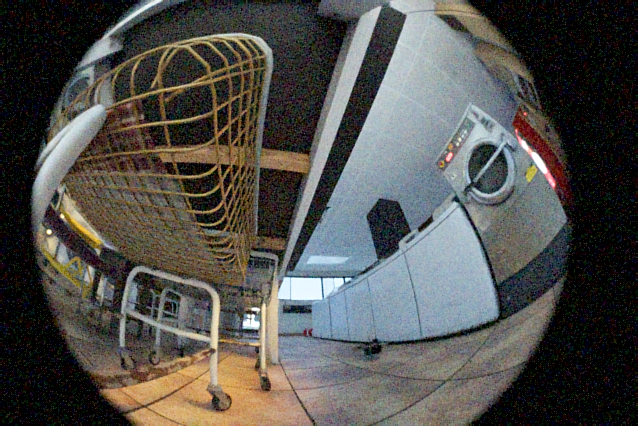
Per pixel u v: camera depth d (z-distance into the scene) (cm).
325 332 279.1
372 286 175.7
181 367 13.6
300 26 23.4
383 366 62.7
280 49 29.0
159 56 20.5
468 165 73.2
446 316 74.1
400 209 279.7
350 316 208.6
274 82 37.0
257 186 42.2
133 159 11.7
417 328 96.1
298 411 27.1
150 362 30.8
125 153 10.0
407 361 57.7
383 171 236.4
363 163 225.7
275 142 53.3
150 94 6.8
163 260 35.7
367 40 20.7
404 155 210.2
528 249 26.7
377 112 163.1
